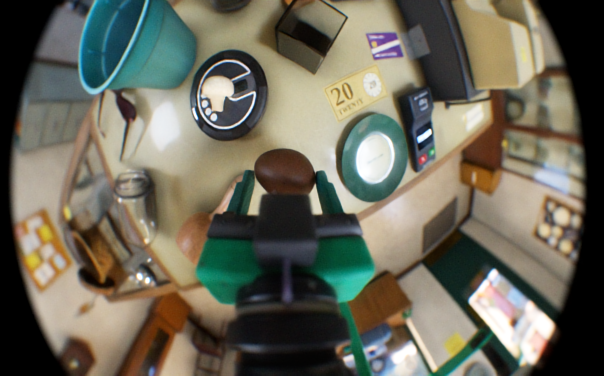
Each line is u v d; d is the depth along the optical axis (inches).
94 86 3.08
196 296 62.45
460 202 62.48
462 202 62.83
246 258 3.19
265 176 6.51
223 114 8.85
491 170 37.19
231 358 61.69
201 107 8.53
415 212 58.88
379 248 61.91
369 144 11.21
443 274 53.86
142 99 8.43
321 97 10.16
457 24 4.82
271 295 2.38
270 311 2.20
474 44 4.47
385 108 10.67
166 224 11.71
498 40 2.73
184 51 6.72
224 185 11.26
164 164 10.24
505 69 3.17
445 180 56.43
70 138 24.39
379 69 9.76
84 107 24.34
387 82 10.08
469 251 51.36
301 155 7.01
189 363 47.53
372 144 11.23
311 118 10.52
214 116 8.76
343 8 8.18
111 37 3.40
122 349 22.22
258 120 9.30
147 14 2.85
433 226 63.24
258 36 8.51
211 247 3.27
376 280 63.77
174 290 14.35
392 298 52.26
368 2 7.98
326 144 11.12
